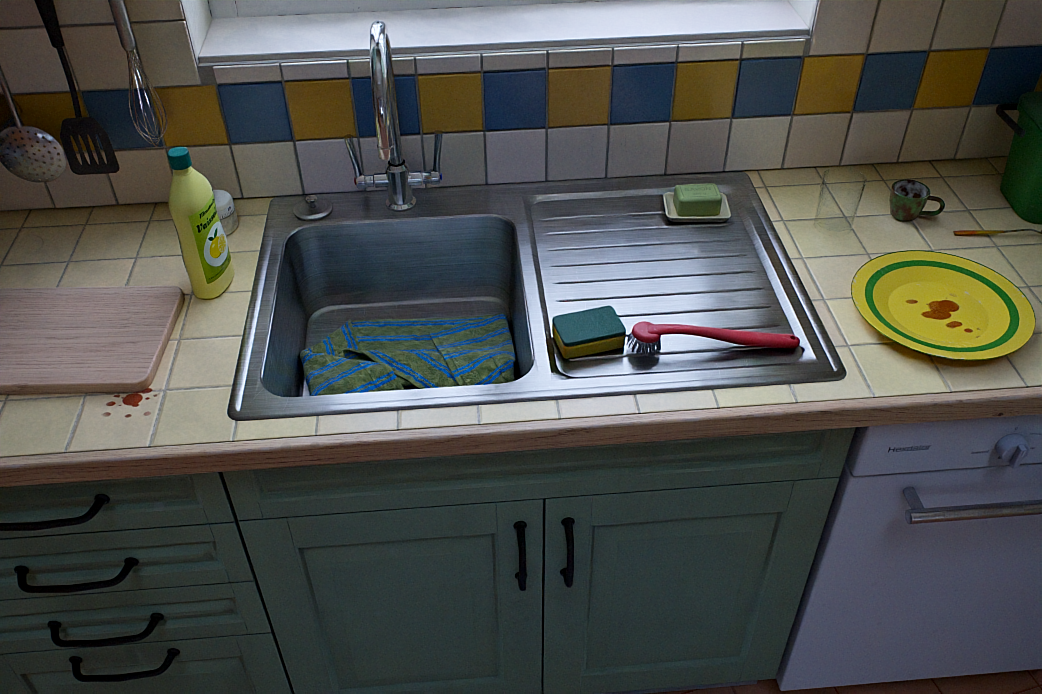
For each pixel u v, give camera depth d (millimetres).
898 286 1475
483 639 1656
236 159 1636
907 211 1593
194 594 1495
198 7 1555
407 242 1663
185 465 1249
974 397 1299
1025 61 1640
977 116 1704
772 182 1715
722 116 1661
